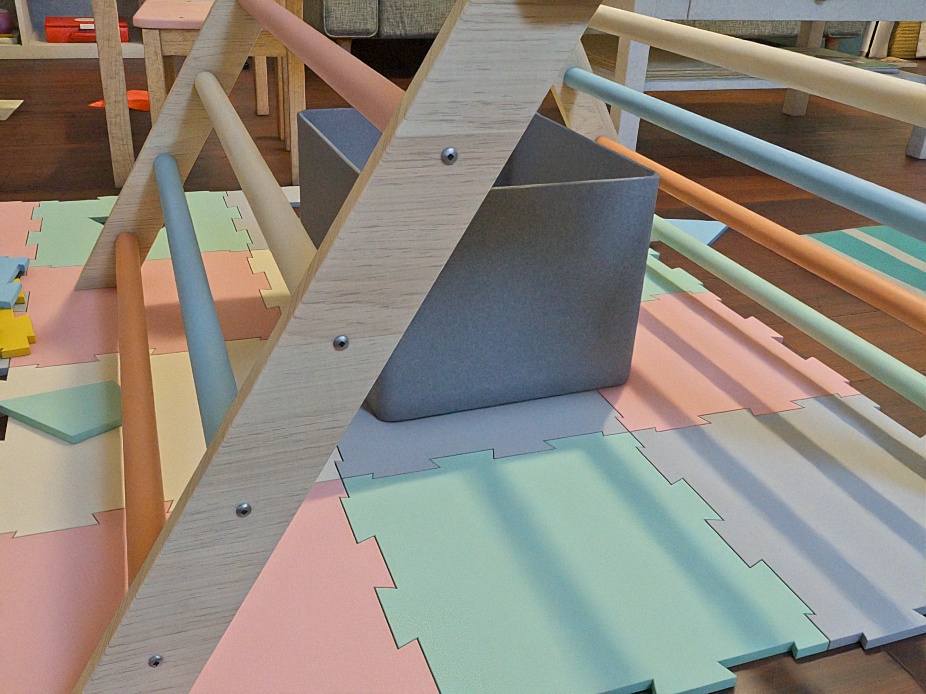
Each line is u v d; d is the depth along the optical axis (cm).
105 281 116.1
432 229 46.8
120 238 112.5
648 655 63.6
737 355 107.6
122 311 93.6
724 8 172.8
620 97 111.7
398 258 46.9
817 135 223.6
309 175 104.6
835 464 87.1
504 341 90.3
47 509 75.1
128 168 157.3
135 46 275.2
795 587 70.8
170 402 91.6
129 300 95.5
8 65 256.0
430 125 44.3
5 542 71.2
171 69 173.7
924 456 89.1
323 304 46.6
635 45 169.0
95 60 269.7
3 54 264.1
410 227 46.3
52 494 77.0
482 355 90.1
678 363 104.9
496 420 91.5
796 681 63.4
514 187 83.2
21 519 73.8
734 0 172.8
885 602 69.7
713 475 84.4
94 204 146.5
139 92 230.8
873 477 85.3
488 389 92.2
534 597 68.4
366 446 86.0
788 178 84.6
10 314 106.0
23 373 95.5
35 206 144.3
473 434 88.8
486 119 45.1
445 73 43.4
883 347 113.9
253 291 117.9
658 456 86.8
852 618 67.9
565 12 44.1
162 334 105.4
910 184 185.7
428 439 87.6
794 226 156.8
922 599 70.2
